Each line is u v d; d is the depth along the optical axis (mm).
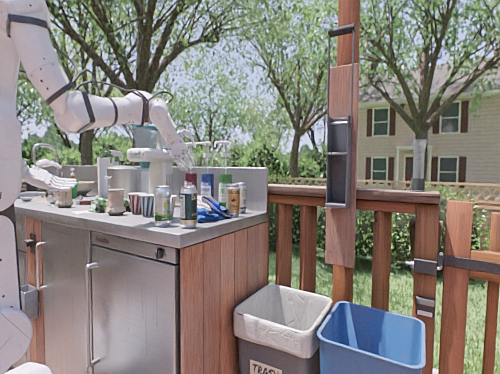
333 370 1045
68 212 1438
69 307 1414
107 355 1271
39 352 1595
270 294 1529
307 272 1552
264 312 1485
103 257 1258
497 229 1155
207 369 1159
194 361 1089
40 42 873
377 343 1281
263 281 1550
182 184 1852
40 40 874
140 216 1352
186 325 1045
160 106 1213
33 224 1572
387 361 941
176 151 1334
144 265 1124
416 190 1255
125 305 1194
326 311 1264
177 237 1007
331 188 1398
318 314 1411
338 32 1293
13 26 841
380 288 1365
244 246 1372
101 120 1015
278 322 1519
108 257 1239
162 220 1106
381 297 1372
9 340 994
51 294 1498
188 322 1054
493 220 1161
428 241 1249
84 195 2226
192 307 1070
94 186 2337
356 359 999
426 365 1271
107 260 1244
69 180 1288
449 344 1224
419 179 1250
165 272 1067
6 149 970
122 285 1198
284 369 1147
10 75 1002
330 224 1412
